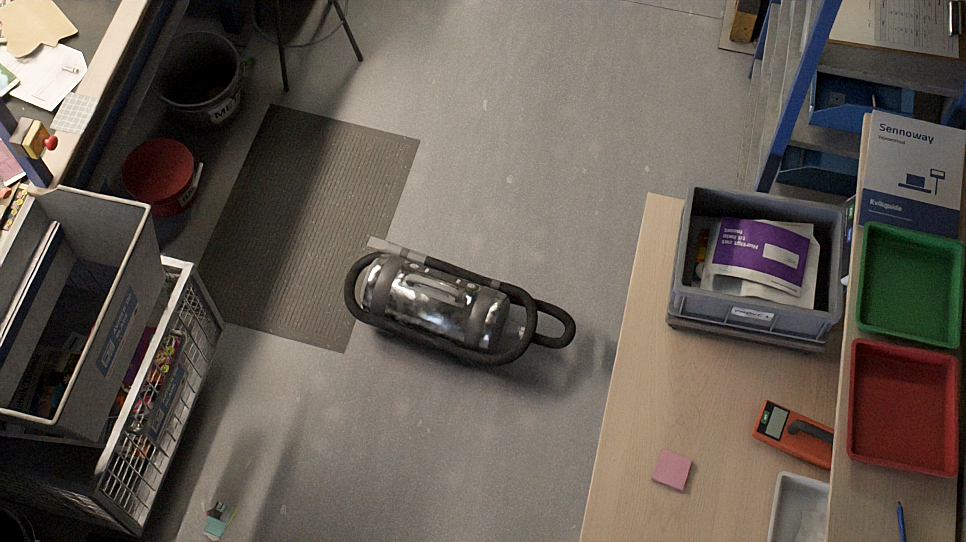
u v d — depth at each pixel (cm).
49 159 335.1
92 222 333.6
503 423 395.4
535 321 391.6
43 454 373.0
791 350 315.9
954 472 236.3
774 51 376.4
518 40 476.7
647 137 454.1
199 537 374.7
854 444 243.5
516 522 378.7
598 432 394.3
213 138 450.6
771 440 300.6
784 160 352.5
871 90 323.9
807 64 286.4
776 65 370.8
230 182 440.9
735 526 293.8
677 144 452.7
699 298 299.9
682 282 315.8
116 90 361.2
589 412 397.8
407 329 394.4
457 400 399.2
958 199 272.6
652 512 295.2
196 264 423.5
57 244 339.1
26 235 329.6
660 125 457.0
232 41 472.7
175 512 378.6
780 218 319.8
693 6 487.1
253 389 400.0
